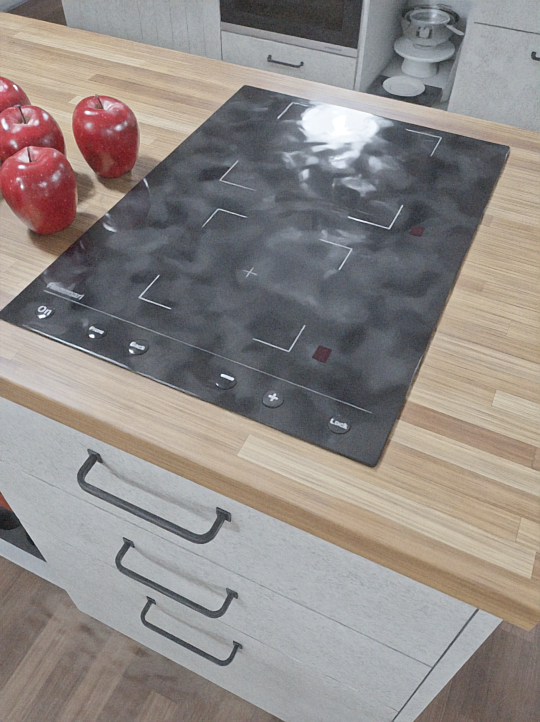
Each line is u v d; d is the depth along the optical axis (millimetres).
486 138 805
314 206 701
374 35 2448
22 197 615
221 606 784
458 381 542
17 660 1248
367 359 553
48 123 675
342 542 473
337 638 676
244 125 816
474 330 582
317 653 745
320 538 485
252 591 691
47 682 1222
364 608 584
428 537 448
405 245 657
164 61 946
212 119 825
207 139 793
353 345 564
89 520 776
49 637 1277
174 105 858
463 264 644
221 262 638
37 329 575
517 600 420
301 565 578
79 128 683
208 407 523
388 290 612
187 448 496
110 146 692
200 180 733
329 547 524
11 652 1258
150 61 945
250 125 816
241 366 547
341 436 500
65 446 632
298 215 690
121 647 1265
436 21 2668
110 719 1181
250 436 504
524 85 2205
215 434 505
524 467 487
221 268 631
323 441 497
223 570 685
